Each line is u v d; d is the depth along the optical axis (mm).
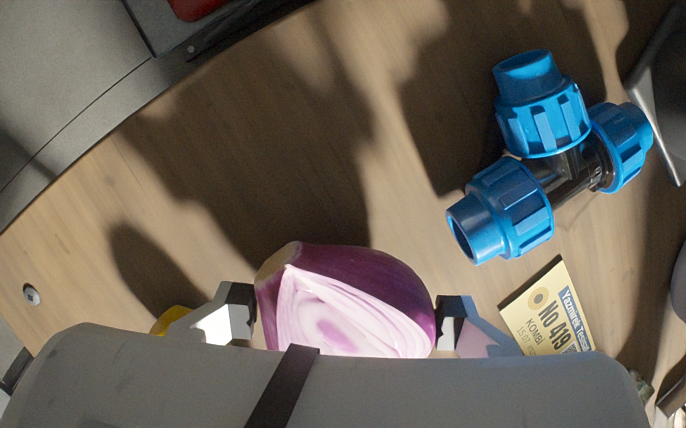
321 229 194
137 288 192
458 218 170
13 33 813
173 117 168
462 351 158
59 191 170
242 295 160
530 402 104
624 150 156
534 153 159
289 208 189
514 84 152
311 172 185
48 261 181
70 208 174
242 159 179
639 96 180
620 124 157
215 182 181
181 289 195
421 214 198
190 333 136
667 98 169
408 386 112
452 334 159
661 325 264
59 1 816
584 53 180
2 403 435
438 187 195
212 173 179
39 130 930
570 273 225
